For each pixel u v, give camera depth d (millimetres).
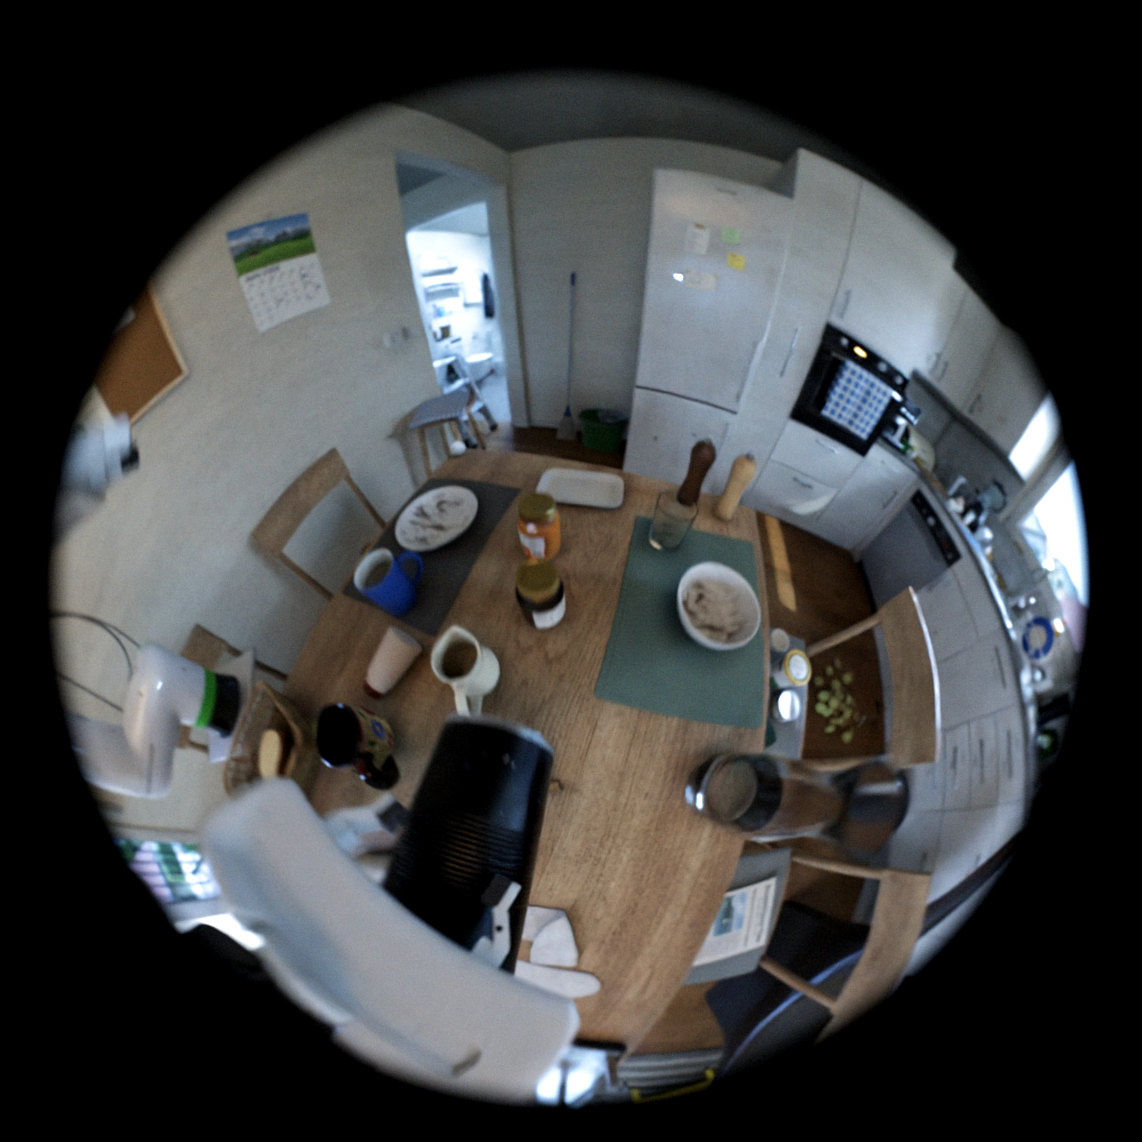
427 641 399
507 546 499
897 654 330
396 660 331
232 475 385
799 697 578
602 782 293
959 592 444
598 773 300
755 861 356
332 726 255
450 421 922
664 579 454
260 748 221
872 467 910
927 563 686
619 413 1845
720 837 235
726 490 491
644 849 239
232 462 371
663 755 308
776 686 576
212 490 332
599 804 277
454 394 1026
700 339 860
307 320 366
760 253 397
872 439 788
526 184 493
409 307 694
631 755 311
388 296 573
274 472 532
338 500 842
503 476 620
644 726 331
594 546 496
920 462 704
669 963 124
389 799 109
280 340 327
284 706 254
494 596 443
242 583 504
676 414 1241
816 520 1416
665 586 446
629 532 515
